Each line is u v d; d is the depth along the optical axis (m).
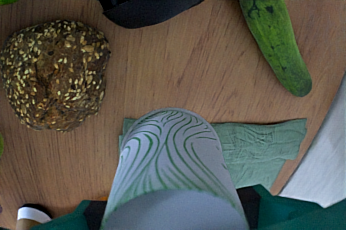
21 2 0.142
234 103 0.263
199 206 0.070
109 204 0.072
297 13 0.214
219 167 0.090
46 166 0.245
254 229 0.081
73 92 0.171
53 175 0.255
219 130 0.270
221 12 0.198
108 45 0.181
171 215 0.070
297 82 0.219
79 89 0.175
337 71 0.283
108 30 0.183
